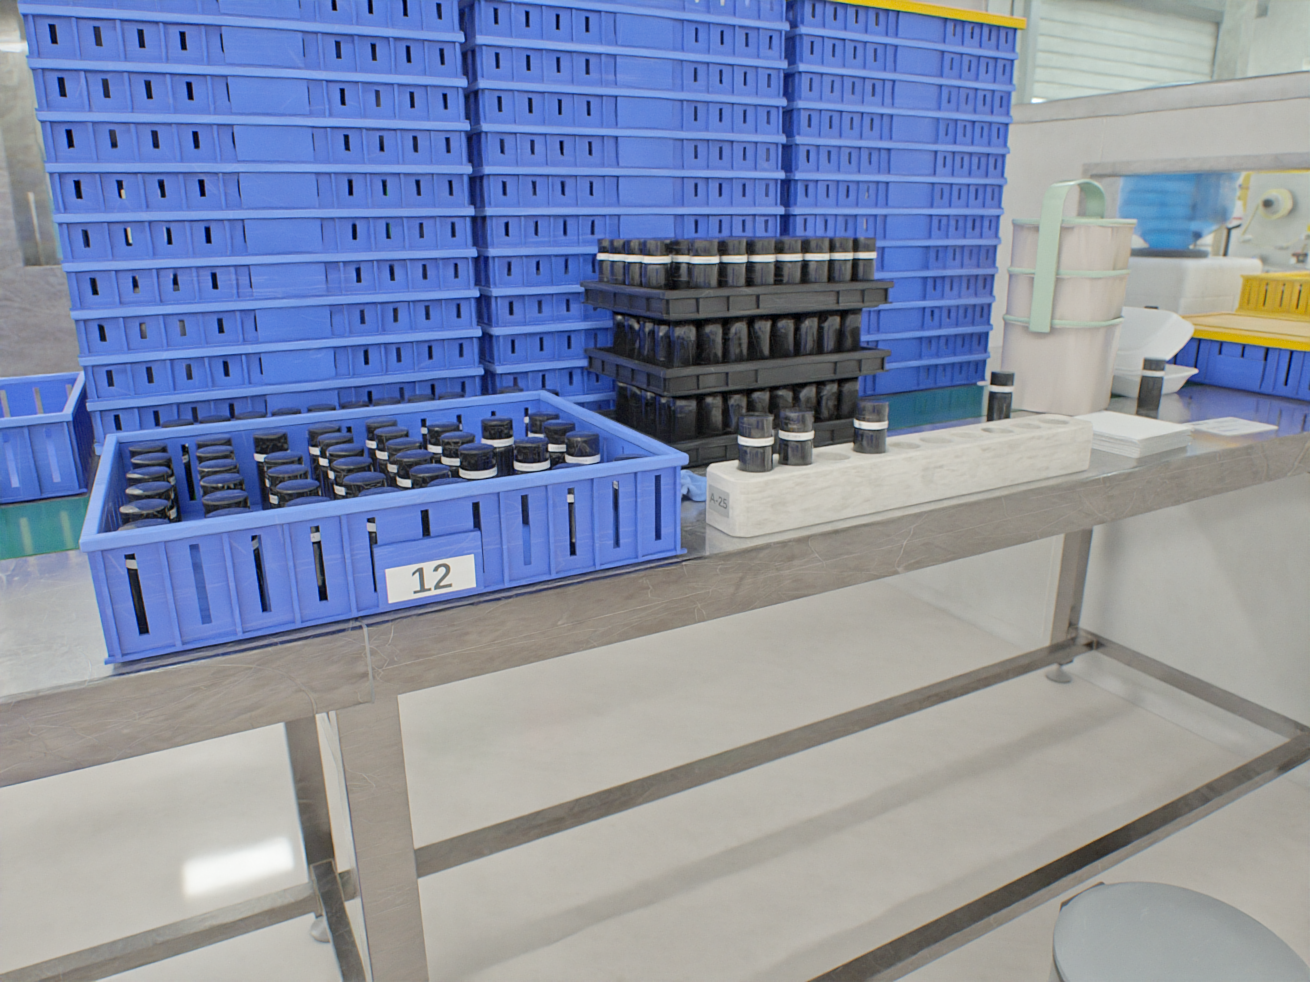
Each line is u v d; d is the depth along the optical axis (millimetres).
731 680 2189
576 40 998
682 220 1115
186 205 859
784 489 757
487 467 730
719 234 1144
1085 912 932
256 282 903
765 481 745
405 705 2083
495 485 617
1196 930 885
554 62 994
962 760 1854
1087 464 943
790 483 758
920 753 1881
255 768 1840
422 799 1742
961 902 1464
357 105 909
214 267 885
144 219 840
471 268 1004
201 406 913
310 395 958
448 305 1007
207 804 1723
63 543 746
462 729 1984
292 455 713
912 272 1310
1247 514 1803
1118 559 2082
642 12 1018
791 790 1764
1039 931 1399
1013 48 1301
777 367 971
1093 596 2156
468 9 971
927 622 2492
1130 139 1906
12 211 2840
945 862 1558
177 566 540
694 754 1887
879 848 1596
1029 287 1193
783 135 1148
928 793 1748
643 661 2287
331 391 967
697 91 1078
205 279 884
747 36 1165
